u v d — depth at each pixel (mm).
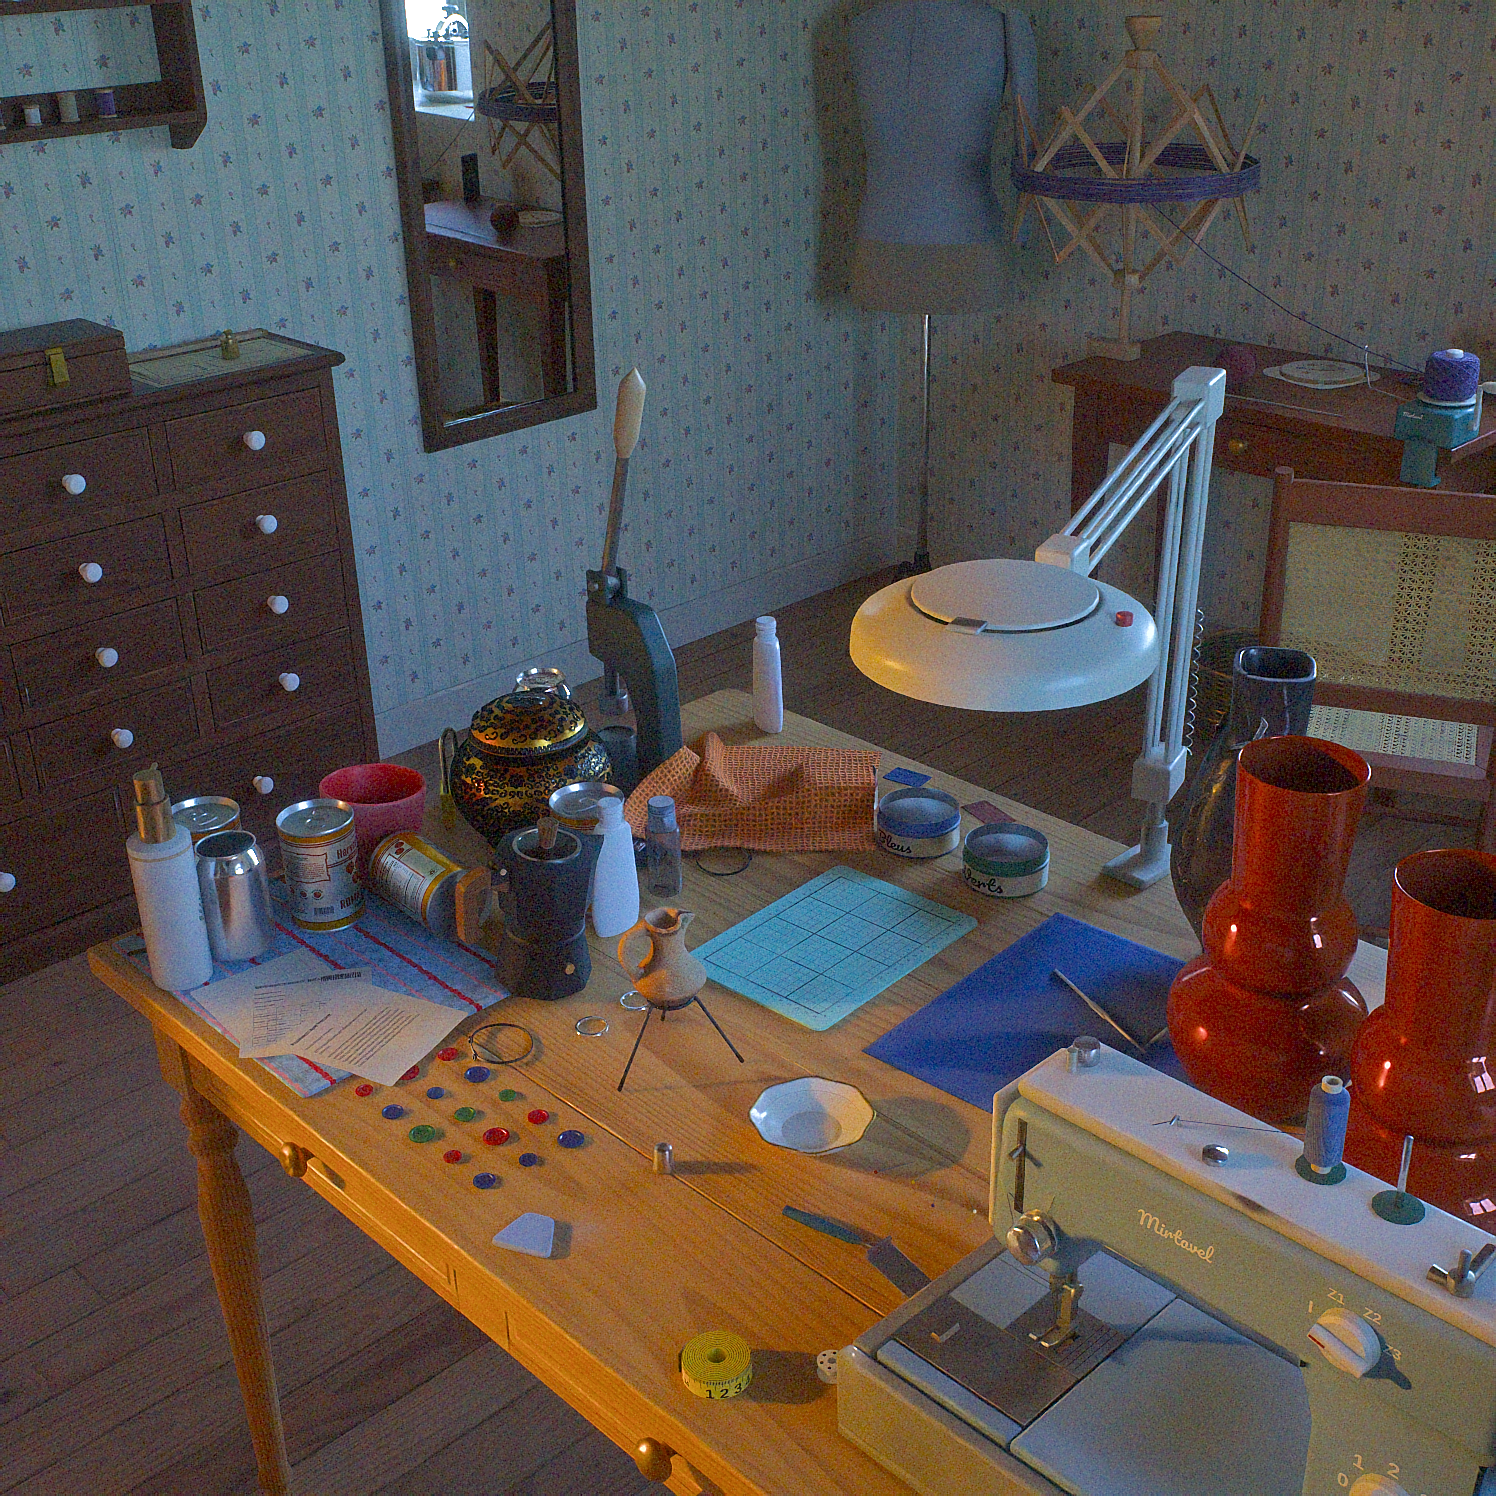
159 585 3118
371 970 1714
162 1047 1805
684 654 4352
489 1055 1595
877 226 3995
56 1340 2364
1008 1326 1179
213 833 1723
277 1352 2335
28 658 2994
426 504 3782
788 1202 1411
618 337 4004
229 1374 2303
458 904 1608
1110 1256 1242
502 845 1641
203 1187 1872
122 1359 2330
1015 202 4242
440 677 3941
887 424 4705
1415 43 3464
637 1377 1252
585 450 4034
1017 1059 1568
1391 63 3509
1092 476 3797
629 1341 1283
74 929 3187
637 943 1755
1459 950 1200
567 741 1854
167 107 3126
